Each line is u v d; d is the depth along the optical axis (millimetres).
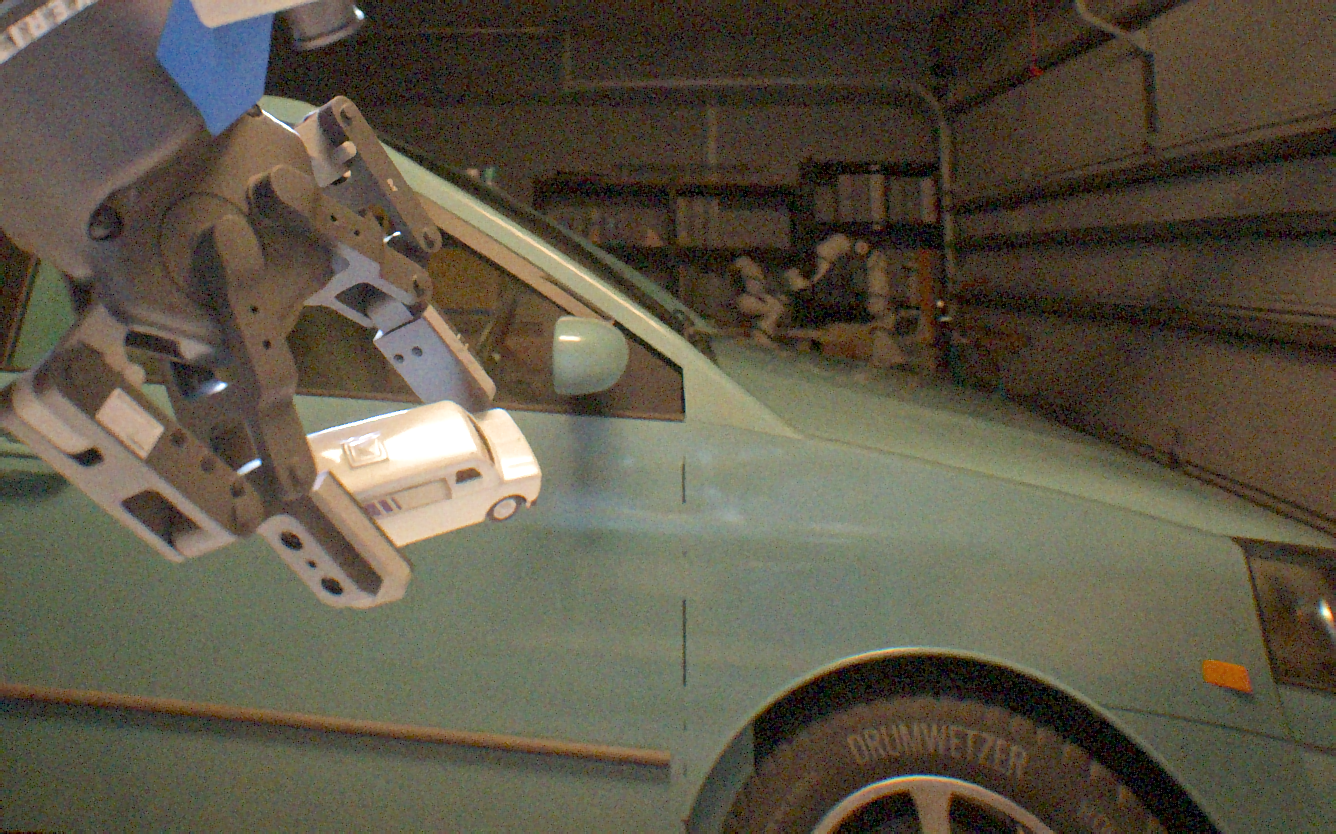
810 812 1232
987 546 1235
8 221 224
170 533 218
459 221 1520
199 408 238
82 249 219
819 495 1279
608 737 1267
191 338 229
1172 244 3324
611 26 6614
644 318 1404
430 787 1297
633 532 1295
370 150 304
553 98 6915
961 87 5888
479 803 1285
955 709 1226
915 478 1271
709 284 6537
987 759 1207
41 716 1393
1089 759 1226
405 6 6202
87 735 1380
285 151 276
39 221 219
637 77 6838
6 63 208
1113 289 3783
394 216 302
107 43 215
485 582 1318
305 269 261
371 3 6149
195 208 242
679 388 1362
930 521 1252
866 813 1318
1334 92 2542
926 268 5894
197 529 212
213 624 1370
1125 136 3645
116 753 1371
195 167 248
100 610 1399
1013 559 1228
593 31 6771
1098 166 3894
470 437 273
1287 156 2703
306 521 230
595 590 1294
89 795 1373
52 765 1385
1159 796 1420
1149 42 3449
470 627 1313
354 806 1312
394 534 263
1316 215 2599
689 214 6339
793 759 1243
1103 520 1237
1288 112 2700
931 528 1249
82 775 1377
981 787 1212
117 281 217
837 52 6638
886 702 1244
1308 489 2691
